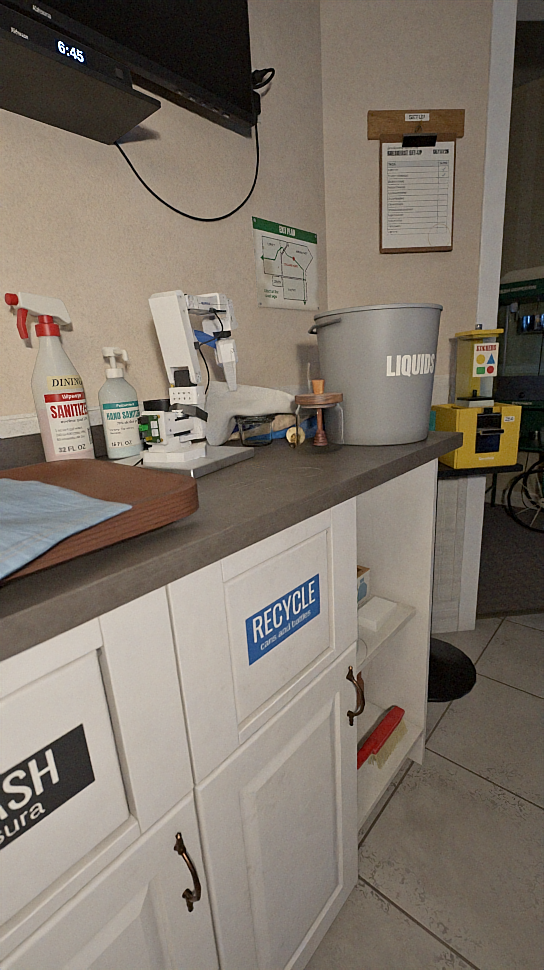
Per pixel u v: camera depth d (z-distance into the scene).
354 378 0.788
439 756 1.200
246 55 0.926
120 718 0.405
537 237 2.696
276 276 1.204
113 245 0.857
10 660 0.325
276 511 0.488
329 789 0.744
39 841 0.365
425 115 1.267
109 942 0.431
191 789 0.489
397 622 1.012
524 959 0.778
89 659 0.378
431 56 1.240
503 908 0.855
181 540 0.409
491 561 2.326
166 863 0.475
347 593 0.696
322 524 0.615
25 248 0.744
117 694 0.399
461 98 1.274
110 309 0.870
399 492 1.025
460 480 1.577
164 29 0.783
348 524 0.669
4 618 0.291
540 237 2.686
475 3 1.214
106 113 0.722
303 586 0.607
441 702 1.390
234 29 0.894
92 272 0.834
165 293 0.669
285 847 0.661
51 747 0.361
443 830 1.008
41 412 0.715
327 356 0.819
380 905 0.873
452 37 1.232
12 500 0.385
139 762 0.429
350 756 0.787
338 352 0.793
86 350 0.846
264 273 1.168
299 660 0.625
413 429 0.816
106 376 0.809
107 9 0.706
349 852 0.843
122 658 0.398
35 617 0.305
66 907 0.391
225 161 1.028
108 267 0.856
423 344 0.771
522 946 0.796
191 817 0.495
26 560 0.287
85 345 0.843
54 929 0.382
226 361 0.835
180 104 0.921
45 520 0.344
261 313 1.184
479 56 1.249
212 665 0.487
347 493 0.597
